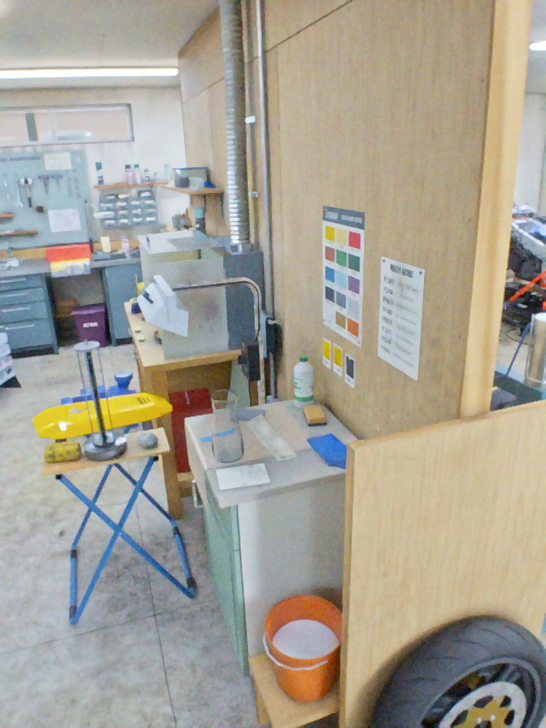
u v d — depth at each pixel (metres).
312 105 1.760
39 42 3.181
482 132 1.034
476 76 1.023
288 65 1.899
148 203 5.735
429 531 1.281
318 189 1.817
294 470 1.602
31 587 2.375
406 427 1.490
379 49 1.330
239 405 3.178
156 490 3.077
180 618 2.194
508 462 1.292
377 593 1.296
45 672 1.957
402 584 1.315
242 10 2.286
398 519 1.233
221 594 1.972
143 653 2.034
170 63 4.144
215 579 2.072
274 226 2.307
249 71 2.319
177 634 2.117
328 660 1.459
